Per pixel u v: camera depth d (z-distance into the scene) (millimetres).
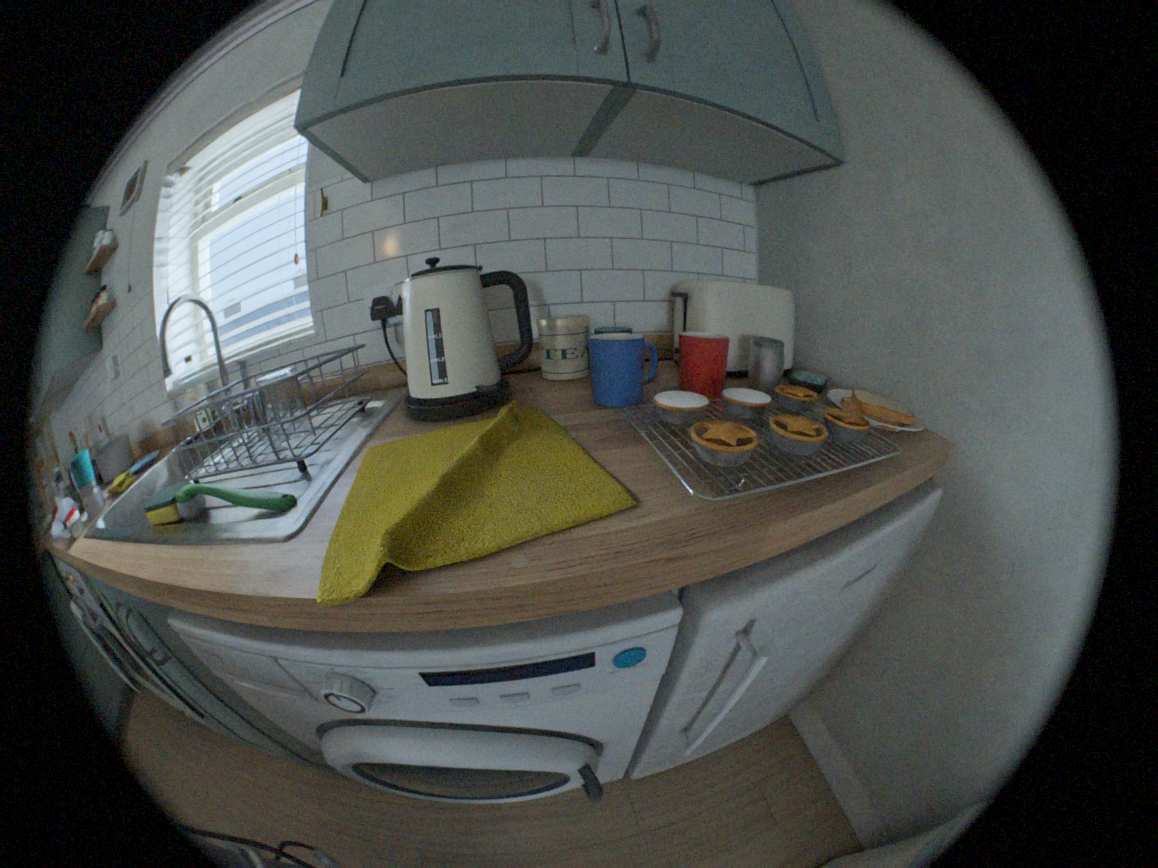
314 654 194
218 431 575
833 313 551
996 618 171
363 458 365
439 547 223
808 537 251
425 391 466
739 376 632
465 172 539
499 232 616
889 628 431
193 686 243
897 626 410
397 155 416
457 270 421
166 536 191
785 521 230
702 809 484
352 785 493
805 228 545
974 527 264
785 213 585
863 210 375
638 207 641
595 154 552
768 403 361
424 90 242
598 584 211
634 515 255
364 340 646
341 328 620
